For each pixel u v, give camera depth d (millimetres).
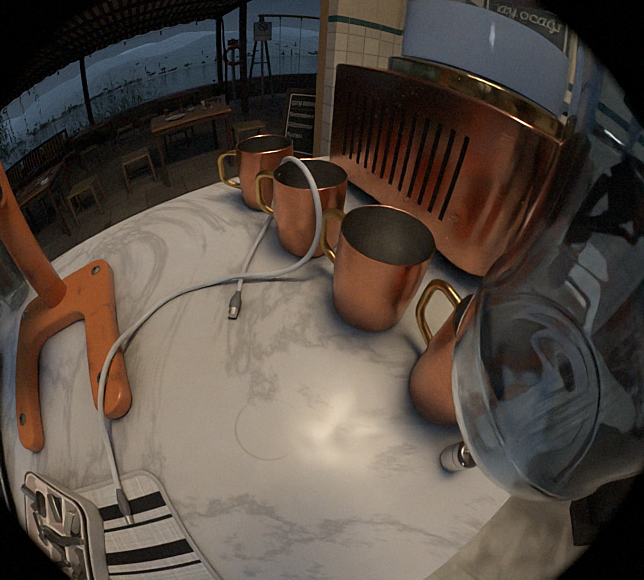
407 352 251
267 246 337
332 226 295
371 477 178
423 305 227
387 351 252
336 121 368
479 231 252
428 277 315
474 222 251
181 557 116
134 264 312
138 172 2353
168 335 251
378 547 138
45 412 169
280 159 327
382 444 196
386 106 273
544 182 184
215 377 227
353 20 1069
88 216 2010
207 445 188
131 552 105
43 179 1368
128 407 193
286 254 328
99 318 231
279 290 293
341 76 304
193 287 285
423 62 207
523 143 161
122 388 191
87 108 2884
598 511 98
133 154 2088
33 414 150
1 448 109
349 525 152
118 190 2301
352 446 195
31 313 223
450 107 203
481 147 199
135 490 148
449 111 207
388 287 206
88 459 155
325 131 1789
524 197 199
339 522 154
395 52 1396
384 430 204
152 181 2358
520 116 181
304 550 137
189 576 104
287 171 301
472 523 141
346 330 265
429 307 286
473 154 212
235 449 189
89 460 155
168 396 211
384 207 238
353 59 1345
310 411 214
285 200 266
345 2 925
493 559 132
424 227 224
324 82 1501
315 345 253
